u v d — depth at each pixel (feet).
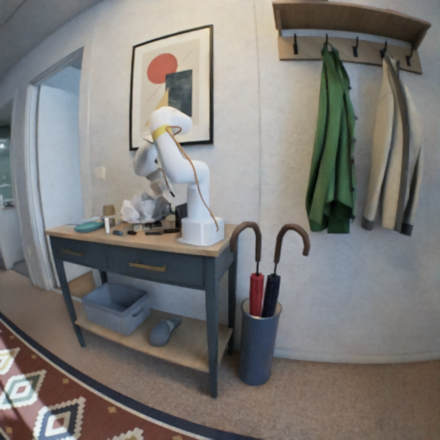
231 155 3.287
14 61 4.374
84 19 3.451
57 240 3.224
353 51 2.239
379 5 1.814
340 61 2.166
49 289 6.081
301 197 3.106
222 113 3.168
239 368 3.369
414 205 2.200
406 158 2.037
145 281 4.414
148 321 3.951
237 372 3.522
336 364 3.423
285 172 3.097
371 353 3.231
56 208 6.164
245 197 3.374
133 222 3.070
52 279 6.216
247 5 2.544
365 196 2.789
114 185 4.116
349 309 3.220
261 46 2.707
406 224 2.343
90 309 3.661
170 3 2.869
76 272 7.083
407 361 2.962
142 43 3.170
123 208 3.131
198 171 2.286
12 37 3.173
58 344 3.835
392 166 2.224
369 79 2.340
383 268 2.902
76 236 2.931
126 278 4.581
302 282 3.388
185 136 3.403
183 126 2.379
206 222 2.410
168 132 2.060
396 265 2.817
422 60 1.883
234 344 4.049
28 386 2.552
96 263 2.989
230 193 3.434
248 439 2.222
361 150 2.661
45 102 5.078
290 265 3.391
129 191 4.029
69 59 3.922
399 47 1.939
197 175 2.292
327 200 2.428
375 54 2.136
